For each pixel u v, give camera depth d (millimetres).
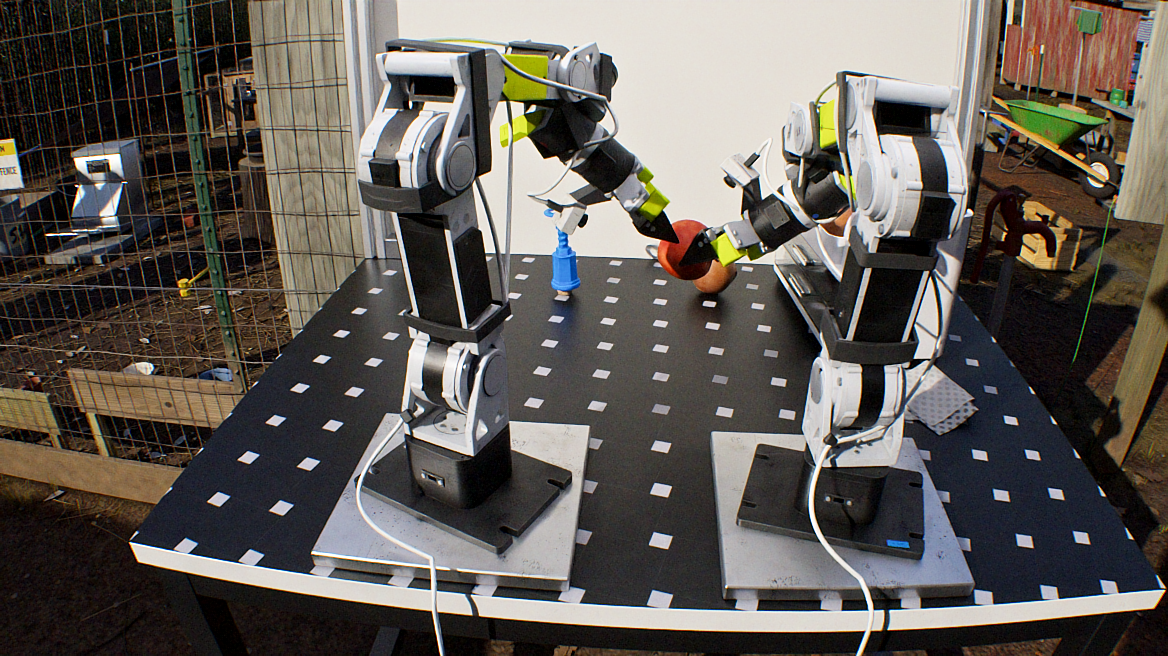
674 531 694
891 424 640
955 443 807
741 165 794
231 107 6584
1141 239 4368
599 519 711
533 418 866
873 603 600
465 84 527
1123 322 3145
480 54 530
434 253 594
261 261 3756
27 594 1634
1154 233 4522
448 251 585
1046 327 3087
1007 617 590
